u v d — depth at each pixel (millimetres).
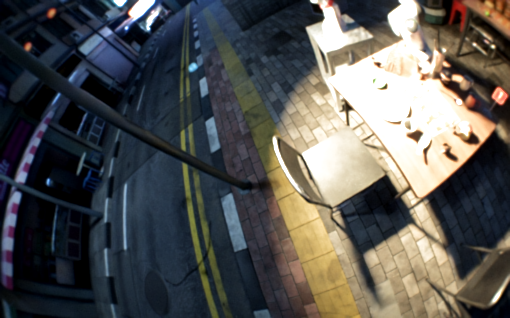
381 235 1095
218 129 2378
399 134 661
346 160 1012
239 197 1823
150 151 3117
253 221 1648
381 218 1145
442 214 883
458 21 1095
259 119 2106
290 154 965
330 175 1027
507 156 567
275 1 2903
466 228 709
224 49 3357
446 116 550
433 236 865
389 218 1114
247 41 3064
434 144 557
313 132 1712
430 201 977
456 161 476
